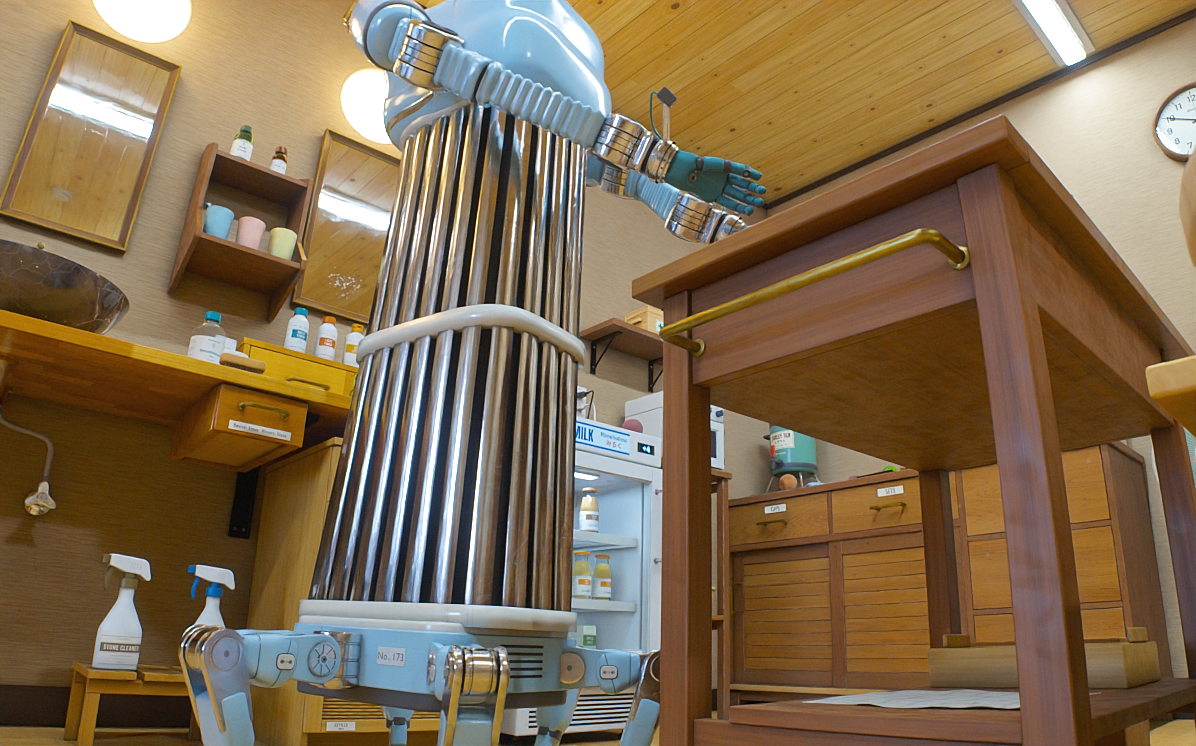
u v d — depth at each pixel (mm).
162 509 1803
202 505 1871
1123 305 987
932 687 1043
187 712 1721
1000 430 641
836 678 2599
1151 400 996
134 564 1400
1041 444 611
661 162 1075
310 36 2386
